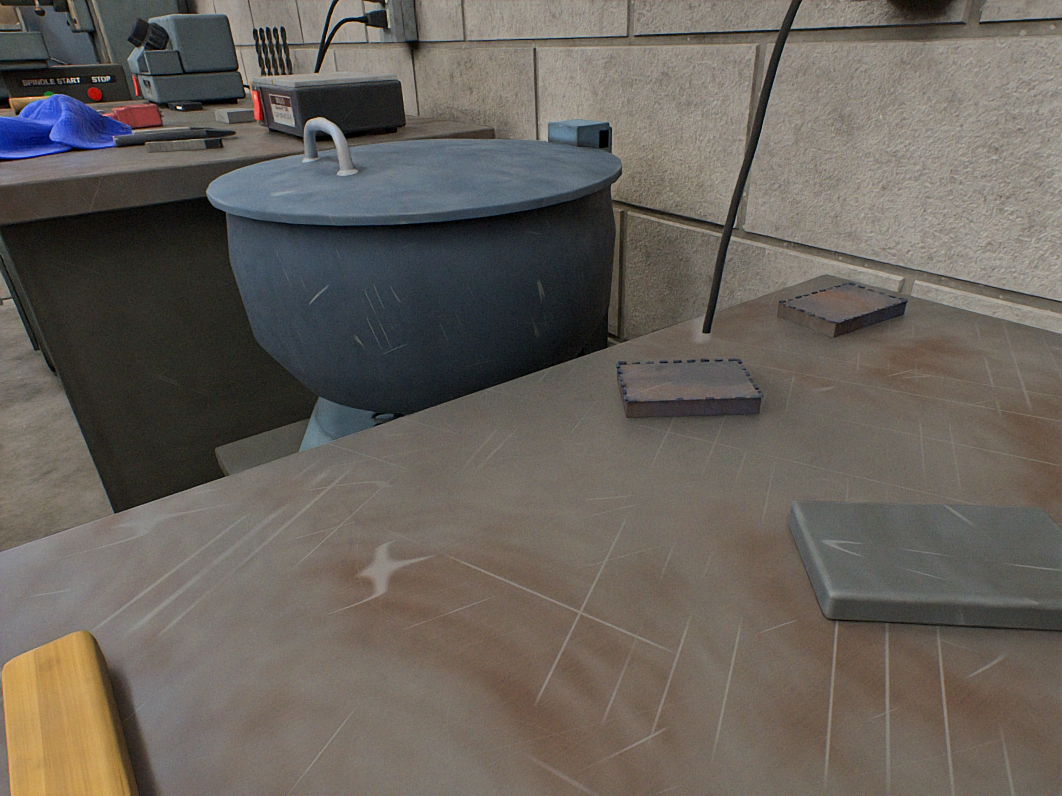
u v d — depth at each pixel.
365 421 0.811
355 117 1.046
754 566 0.339
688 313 0.926
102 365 0.960
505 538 0.365
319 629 0.314
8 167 0.906
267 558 0.359
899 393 0.488
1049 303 0.584
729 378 0.490
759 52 0.733
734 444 0.437
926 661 0.287
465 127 1.127
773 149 0.747
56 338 0.917
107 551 0.370
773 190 0.762
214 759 0.260
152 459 1.046
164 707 0.282
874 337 0.574
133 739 0.269
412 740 0.263
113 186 0.856
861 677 0.281
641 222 0.948
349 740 0.264
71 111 1.047
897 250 0.670
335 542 0.368
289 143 1.032
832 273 0.735
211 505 0.402
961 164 0.604
